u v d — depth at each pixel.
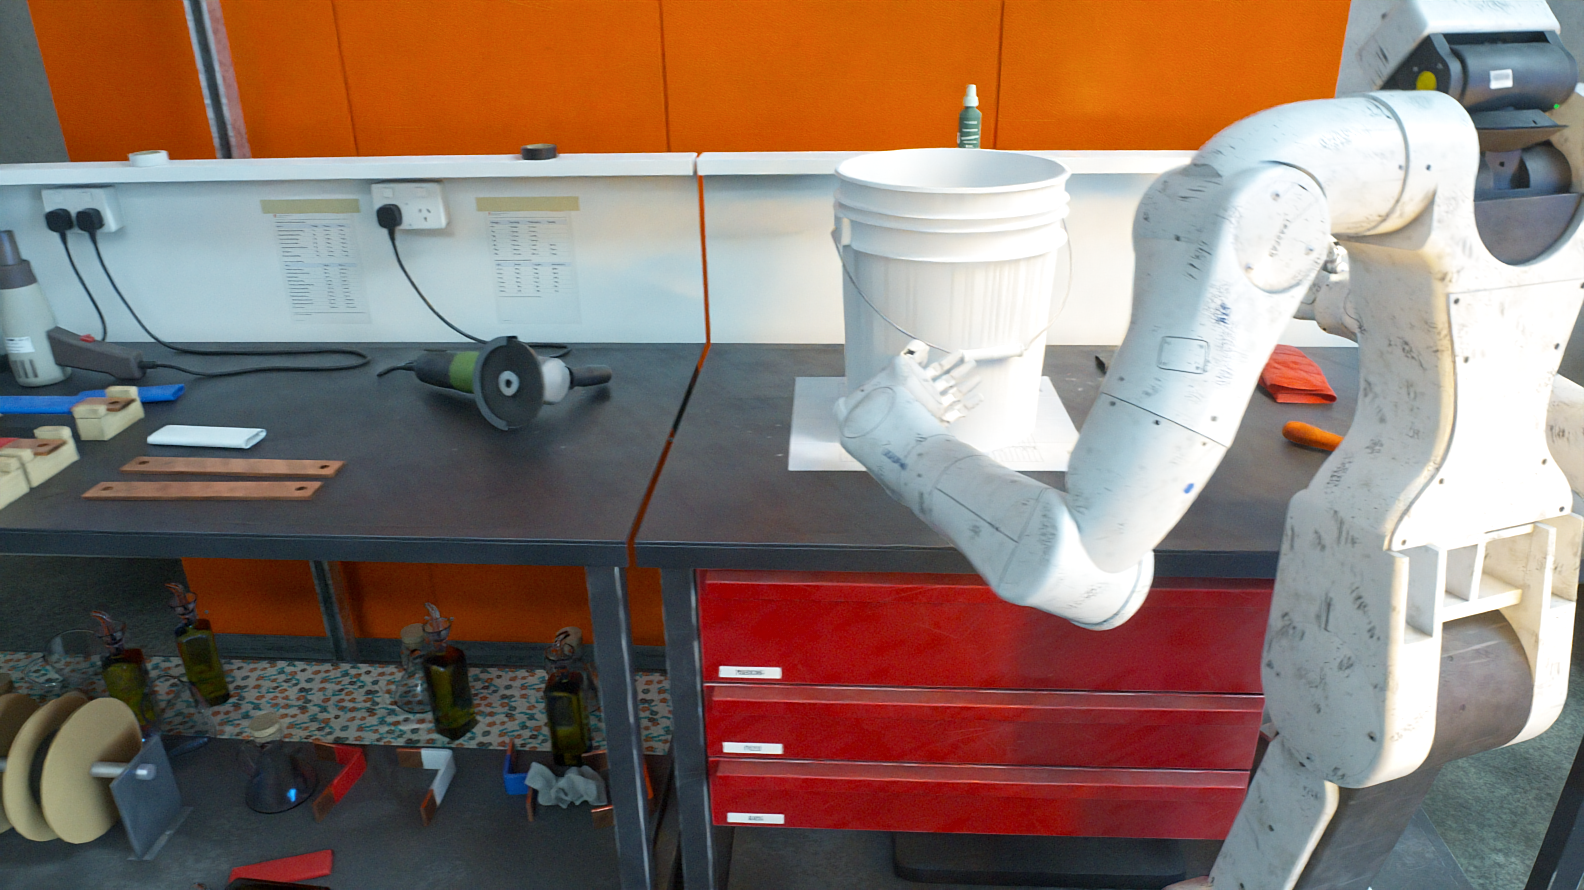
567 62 1.894
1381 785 0.940
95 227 1.749
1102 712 1.266
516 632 2.415
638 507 1.277
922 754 1.342
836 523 1.231
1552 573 0.874
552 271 1.794
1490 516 0.827
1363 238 0.791
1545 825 1.945
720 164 1.646
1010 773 1.334
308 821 1.752
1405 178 0.715
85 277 1.853
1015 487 0.786
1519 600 0.865
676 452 1.419
